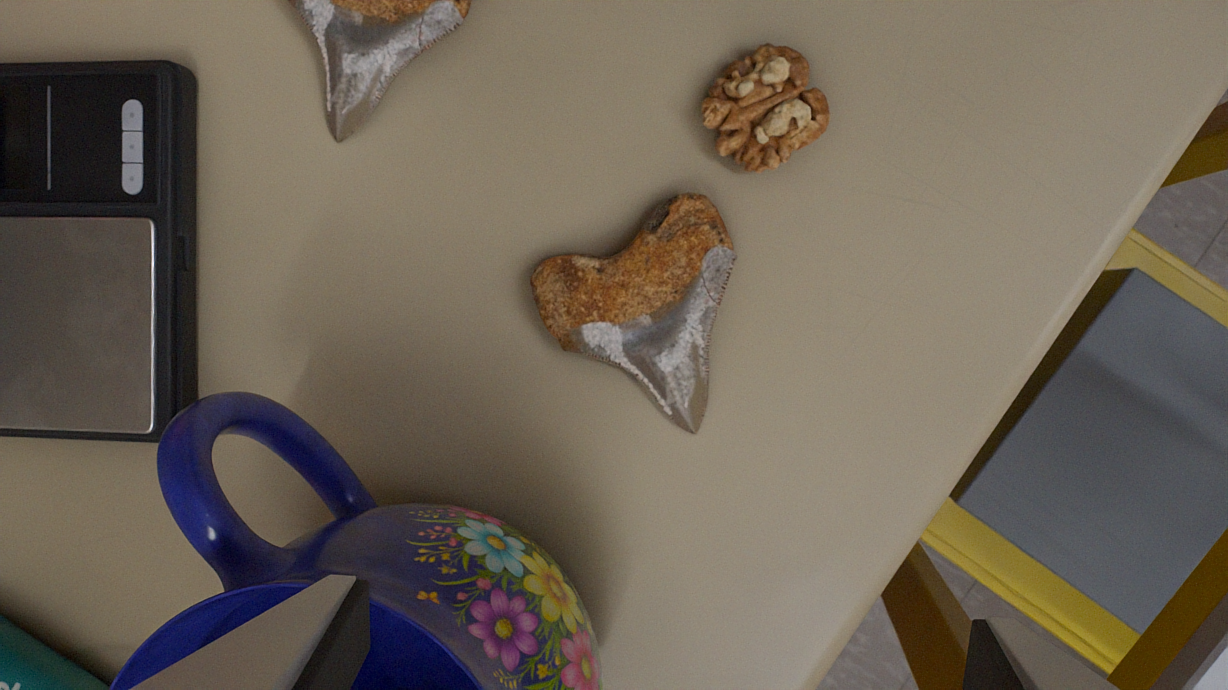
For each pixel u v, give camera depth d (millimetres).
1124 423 845
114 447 340
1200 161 632
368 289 324
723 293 298
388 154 322
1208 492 837
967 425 298
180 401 324
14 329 326
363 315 325
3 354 327
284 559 236
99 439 329
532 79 314
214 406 250
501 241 317
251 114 328
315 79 325
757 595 309
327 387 328
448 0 303
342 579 149
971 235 296
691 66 306
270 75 327
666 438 311
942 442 299
